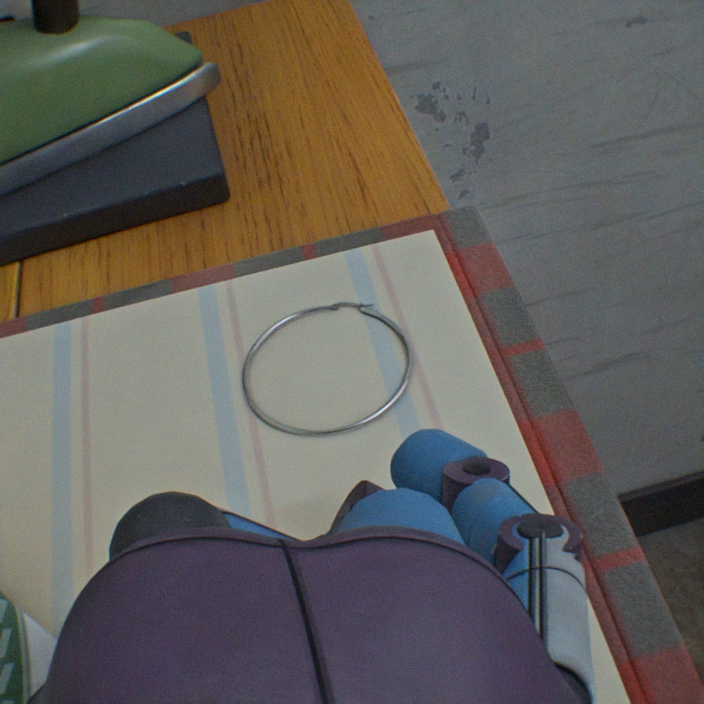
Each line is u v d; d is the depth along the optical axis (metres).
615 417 0.988
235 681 0.104
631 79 0.689
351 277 0.370
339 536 0.127
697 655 1.043
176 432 0.330
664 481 1.101
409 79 0.656
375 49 0.634
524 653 0.117
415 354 0.338
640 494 1.092
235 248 0.409
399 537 0.124
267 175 0.442
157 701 0.104
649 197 0.777
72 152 0.438
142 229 0.429
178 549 0.122
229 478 0.313
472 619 0.115
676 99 0.709
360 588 0.116
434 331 0.344
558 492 0.293
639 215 0.789
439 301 0.354
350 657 0.109
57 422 0.342
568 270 0.820
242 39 0.540
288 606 0.114
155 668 0.107
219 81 0.468
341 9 0.548
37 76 0.415
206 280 0.385
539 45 0.654
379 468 0.306
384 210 0.411
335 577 0.118
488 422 0.312
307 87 0.492
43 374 0.360
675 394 0.981
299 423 0.324
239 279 0.380
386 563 0.119
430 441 0.237
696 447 1.064
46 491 0.320
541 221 0.773
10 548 0.306
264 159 0.452
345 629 0.111
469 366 0.330
